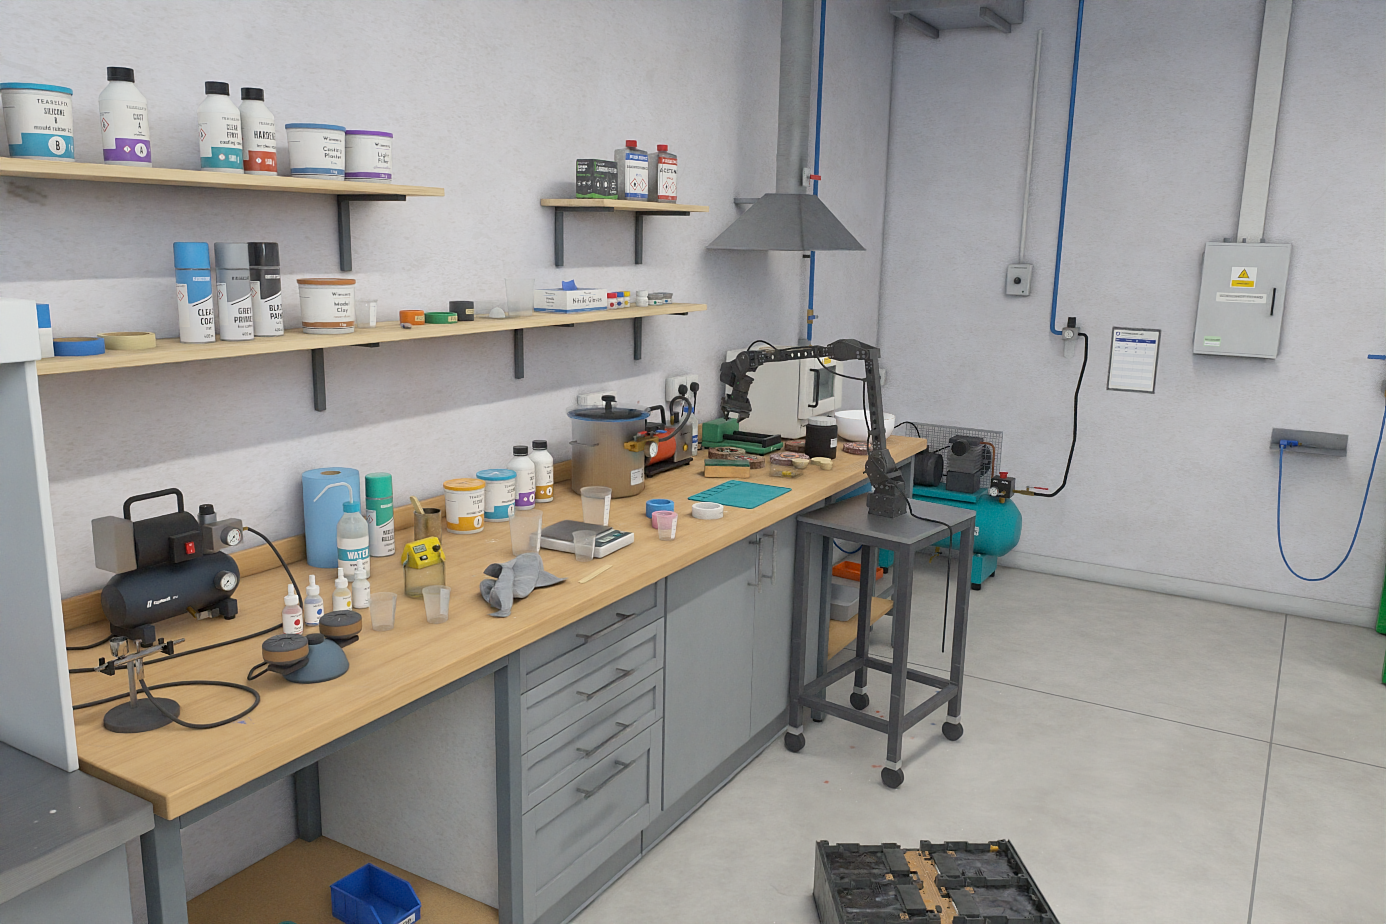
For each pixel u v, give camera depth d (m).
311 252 2.524
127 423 2.181
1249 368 4.952
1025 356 5.453
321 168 2.310
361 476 2.743
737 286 4.372
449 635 2.114
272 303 2.286
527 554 2.419
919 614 4.927
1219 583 5.172
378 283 2.714
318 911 2.377
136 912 2.335
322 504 2.483
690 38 3.838
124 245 2.131
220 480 2.386
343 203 2.566
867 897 2.574
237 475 2.422
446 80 2.832
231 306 2.178
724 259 4.251
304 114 2.460
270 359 2.461
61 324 2.043
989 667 4.330
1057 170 5.227
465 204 2.950
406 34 2.694
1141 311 5.143
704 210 3.608
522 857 2.330
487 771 2.351
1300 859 3.016
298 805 2.641
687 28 3.813
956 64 5.383
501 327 2.786
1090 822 3.186
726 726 3.180
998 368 5.532
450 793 2.423
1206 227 4.943
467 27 2.874
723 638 3.092
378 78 2.634
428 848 2.492
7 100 1.803
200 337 2.135
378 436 2.777
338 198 2.564
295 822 2.693
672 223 3.884
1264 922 2.731
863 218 5.451
